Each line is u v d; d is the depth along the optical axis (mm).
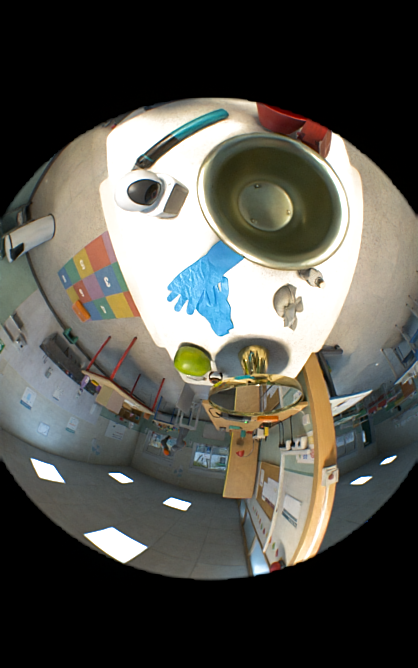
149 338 1611
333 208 78
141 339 1657
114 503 741
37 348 1194
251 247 160
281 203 155
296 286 292
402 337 641
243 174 115
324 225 113
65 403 1723
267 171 99
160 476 3071
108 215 360
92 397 2597
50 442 905
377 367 1255
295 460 576
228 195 153
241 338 458
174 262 305
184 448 3937
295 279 280
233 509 1515
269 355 475
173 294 355
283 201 151
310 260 145
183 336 497
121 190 80
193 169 130
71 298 1283
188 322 445
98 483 1088
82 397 2271
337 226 92
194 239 258
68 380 1944
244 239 157
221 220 138
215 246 250
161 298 391
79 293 1205
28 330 964
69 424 1649
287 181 105
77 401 2089
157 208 150
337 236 102
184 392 1263
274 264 166
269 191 143
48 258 766
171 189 125
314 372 735
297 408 711
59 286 1139
